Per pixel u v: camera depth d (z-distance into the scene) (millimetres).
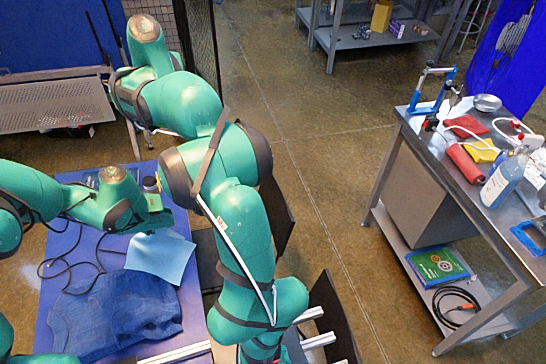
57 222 1379
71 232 1352
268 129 3039
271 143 2927
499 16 3128
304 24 4293
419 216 1802
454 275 1898
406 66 3735
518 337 1963
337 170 2747
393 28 3645
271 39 4040
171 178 534
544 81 2681
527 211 1310
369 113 3211
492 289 2142
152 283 1159
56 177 1527
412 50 3952
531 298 2111
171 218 1056
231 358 1039
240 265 571
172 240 1209
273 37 4070
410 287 2139
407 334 1960
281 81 3506
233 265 600
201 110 539
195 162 535
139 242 1187
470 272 1971
